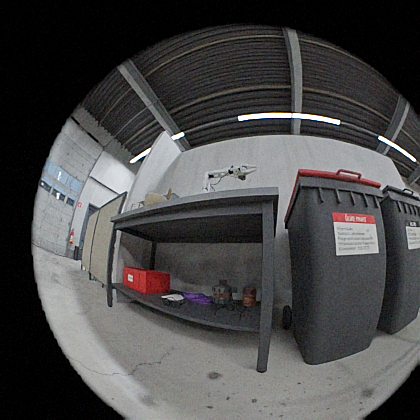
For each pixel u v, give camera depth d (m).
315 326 0.428
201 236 1.233
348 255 0.446
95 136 1.507
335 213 0.484
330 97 1.749
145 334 0.529
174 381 0.252
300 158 1.374
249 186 1.401
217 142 1.720
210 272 1.262
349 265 0.438
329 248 0.467
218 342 0.662
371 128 2.054
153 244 1.333
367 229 0.443
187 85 1.742
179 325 0.814
